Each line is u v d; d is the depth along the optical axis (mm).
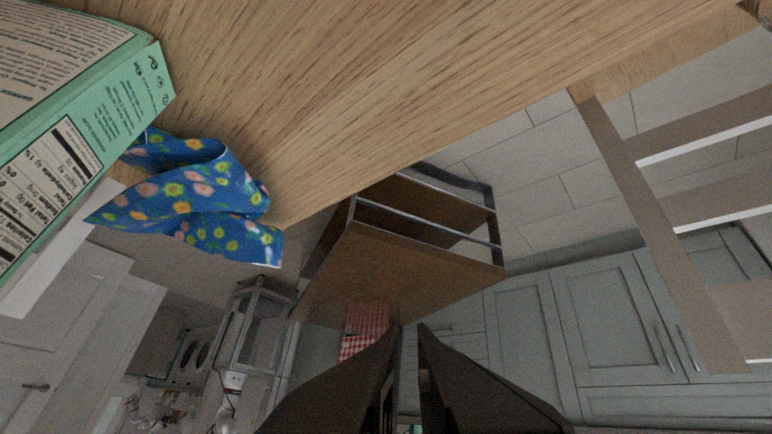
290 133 185
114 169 230
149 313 2781
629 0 112
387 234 910
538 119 1009
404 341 1931
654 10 113
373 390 63
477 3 119
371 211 1258
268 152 200
